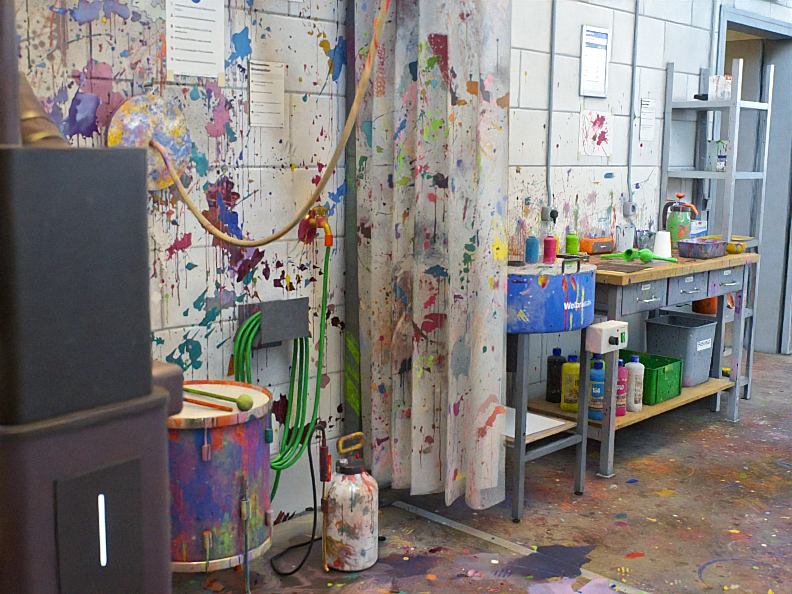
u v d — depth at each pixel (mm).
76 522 1174
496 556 3115
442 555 3117
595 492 3719
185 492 2467
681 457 4164
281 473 3339
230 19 2966
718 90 4788
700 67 5183
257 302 3175
